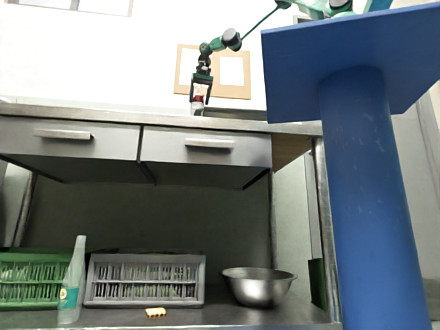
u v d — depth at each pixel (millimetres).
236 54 1669
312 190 1554
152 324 681
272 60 519
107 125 803
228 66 1634
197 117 836
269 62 525
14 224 1231
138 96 1505
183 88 1549
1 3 1571
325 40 462
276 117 773
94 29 1599
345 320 455
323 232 804
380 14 408
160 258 854
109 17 1639
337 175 506
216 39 822
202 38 1682
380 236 432
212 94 1561
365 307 420
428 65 523
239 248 1328
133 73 1543
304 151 1058
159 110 1496
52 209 1271
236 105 1117
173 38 1654
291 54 500
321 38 457
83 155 766
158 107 1501
